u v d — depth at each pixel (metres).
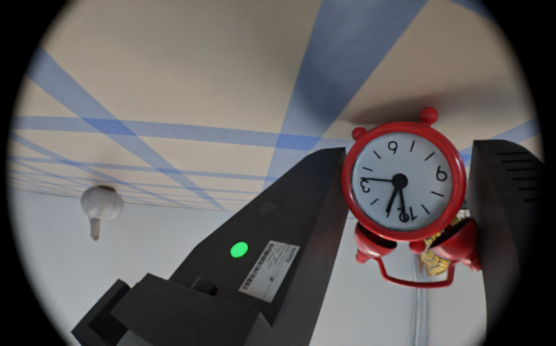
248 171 0.170
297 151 0.120
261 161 0.142
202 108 0.081
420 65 0.053
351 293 0.604
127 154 0.144
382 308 0.602
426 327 0.571
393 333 0.588
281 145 0.113
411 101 0.068
